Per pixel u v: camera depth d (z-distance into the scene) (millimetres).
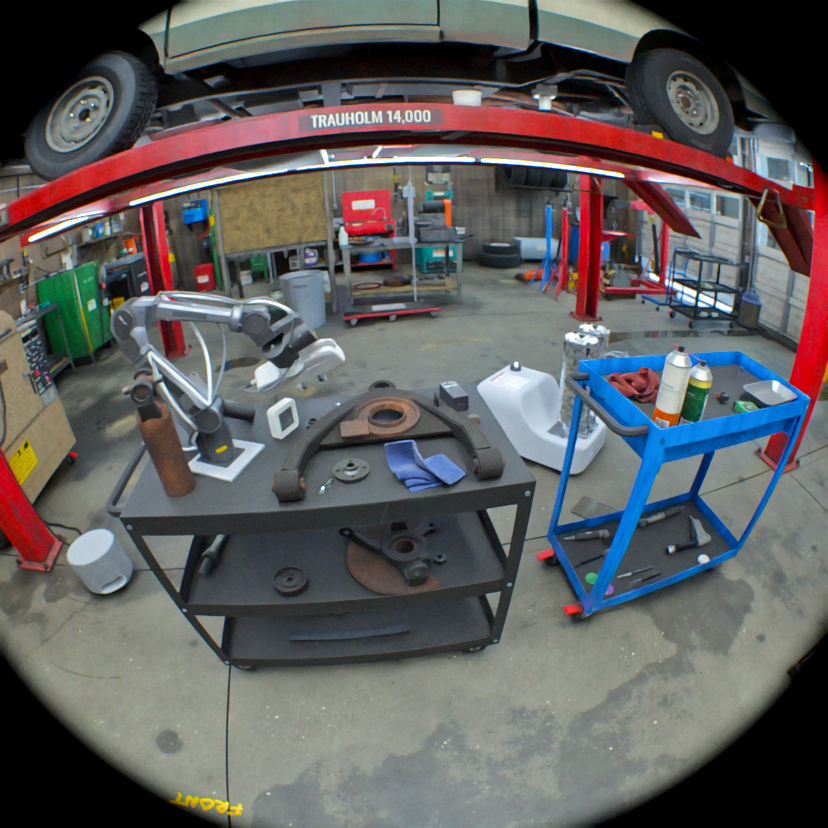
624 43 1174
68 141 1162
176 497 823
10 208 1054
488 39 1223
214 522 790
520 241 7238
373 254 6978
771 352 3664
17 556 1496
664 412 895
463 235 7490
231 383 3322
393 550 1116
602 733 905
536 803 712
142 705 973
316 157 2039
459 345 3807
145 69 1090
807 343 1611
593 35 1163
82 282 3753
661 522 1580
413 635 1238
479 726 1013
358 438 966
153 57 1206
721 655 1037
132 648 1198
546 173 6398
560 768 819
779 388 1078
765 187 1440
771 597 1184
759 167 3668
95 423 2819
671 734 816
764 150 3405
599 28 1131
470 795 776
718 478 1959
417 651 1144
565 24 1133
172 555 1688
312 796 770
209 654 1244
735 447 2192
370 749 950
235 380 3370
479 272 6749
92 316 4035
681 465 2107
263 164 1997
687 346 3752
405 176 6807
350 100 2222
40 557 1464
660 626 1245
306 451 899
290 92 1841
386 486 854
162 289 3767
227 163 1624
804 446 2080
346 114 1217
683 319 4590
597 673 1128
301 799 755
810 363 1608
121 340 720
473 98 1248
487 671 1207
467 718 1045
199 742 893
